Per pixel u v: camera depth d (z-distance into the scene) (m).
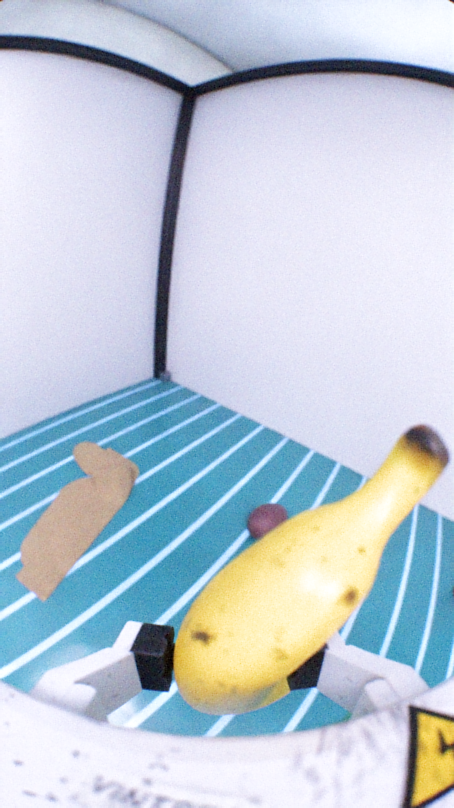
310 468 0.577
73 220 0.426
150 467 0.519
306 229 0.446
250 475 0.538
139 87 0.291
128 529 0.391
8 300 0.401
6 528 0.328
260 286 0.560
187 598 0.311
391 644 0.246
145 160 0.458
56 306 0.501
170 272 0.689
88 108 0.264
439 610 0.278
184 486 0.490
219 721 0.168
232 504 0.468
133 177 0.467
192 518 0.431
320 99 0.268
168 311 0.753
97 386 0.696
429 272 0.343
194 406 0.738
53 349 0.541
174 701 0.185
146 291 0.689
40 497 0.401
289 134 0.353
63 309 0.519
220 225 0.550
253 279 0.563
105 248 0.527
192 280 0.663
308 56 0.510
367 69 0.158
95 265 0.530
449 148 0.194
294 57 0.548
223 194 0.507
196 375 0.783
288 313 0.548
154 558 0.356
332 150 0.330
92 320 0.596
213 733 0.153
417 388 0.437
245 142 0.411
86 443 0.543
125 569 0.331
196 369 0.774
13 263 0.372
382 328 0.441
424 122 0.188
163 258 0.653
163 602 0.300
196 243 0.608
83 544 0.347
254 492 0.500
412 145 0.236
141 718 0.158
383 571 0.359
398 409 0.475
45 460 0.479
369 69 0.156
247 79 0.295
